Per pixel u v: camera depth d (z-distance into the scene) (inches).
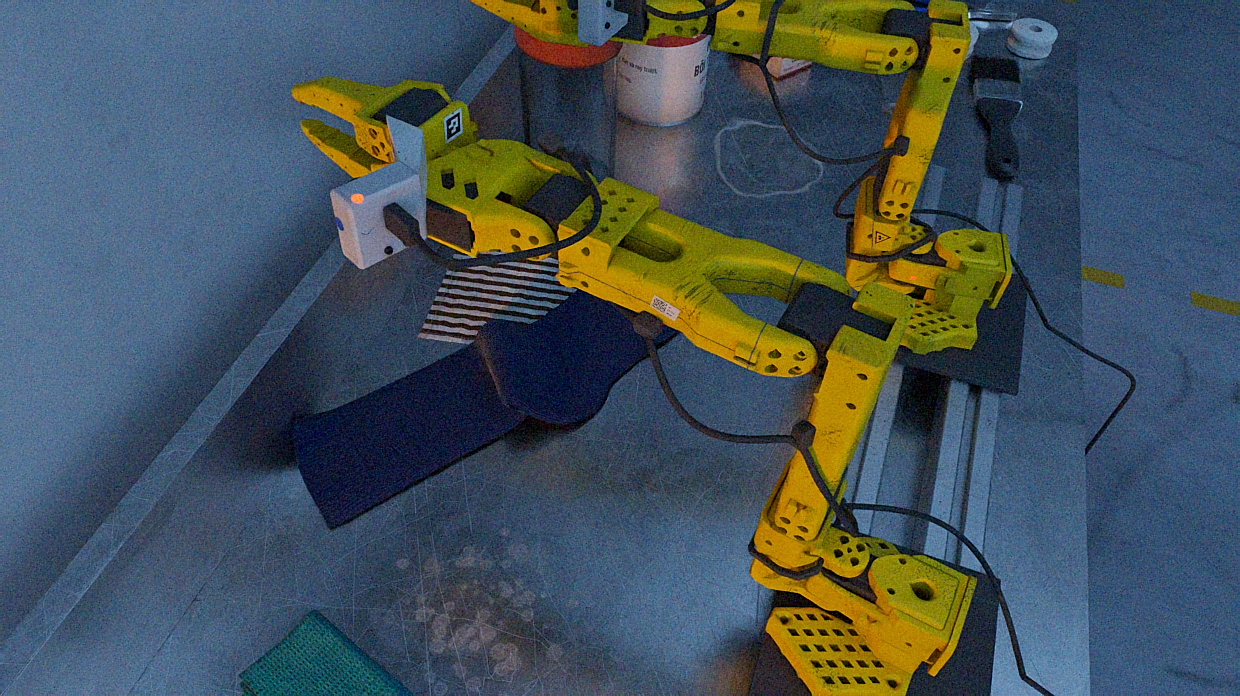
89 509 23.86
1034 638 23.78
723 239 16.64
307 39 27.62
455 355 28.83
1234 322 82.04
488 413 27.40
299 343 25.08
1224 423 74.18
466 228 16.71
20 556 21.98
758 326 15.23
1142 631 61.75
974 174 36.95
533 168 17.68
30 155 19.28
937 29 21.65
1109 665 60.04
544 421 26.99
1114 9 120.14
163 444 26.09
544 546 24.89
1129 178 95.65
